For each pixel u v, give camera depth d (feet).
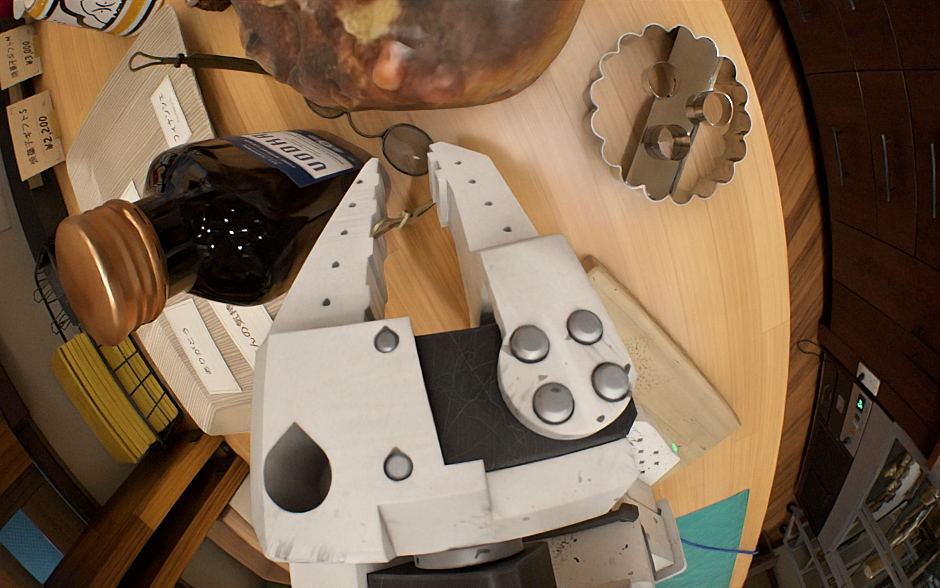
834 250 2.643
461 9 0.231
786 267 0.528
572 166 0.526
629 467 0.170
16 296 0.622
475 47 0.259
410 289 0.644
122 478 0.836
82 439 0.743
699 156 0.487
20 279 0.648
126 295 0.172
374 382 0.180
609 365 0.171
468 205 0.285
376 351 0.190
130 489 0.735
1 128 0.506
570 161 0.524
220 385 0.824
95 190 0.637
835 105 1.886
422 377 0.183
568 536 0.369
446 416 0.184
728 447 0.717
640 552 0.308
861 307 2.342
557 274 0.206
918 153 1.143
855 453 2.581
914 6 0.615
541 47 0.275
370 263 0.263
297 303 0.231
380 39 0.253
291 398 0.173
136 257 0.181
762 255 0.529
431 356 0.203
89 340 0.686
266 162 0.322
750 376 0.630
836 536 2.815
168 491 0.685
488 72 0.283
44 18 0.232
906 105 1.094
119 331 0.172
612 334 0.185
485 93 0.315
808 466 3.897
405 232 0.603
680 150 0.436
